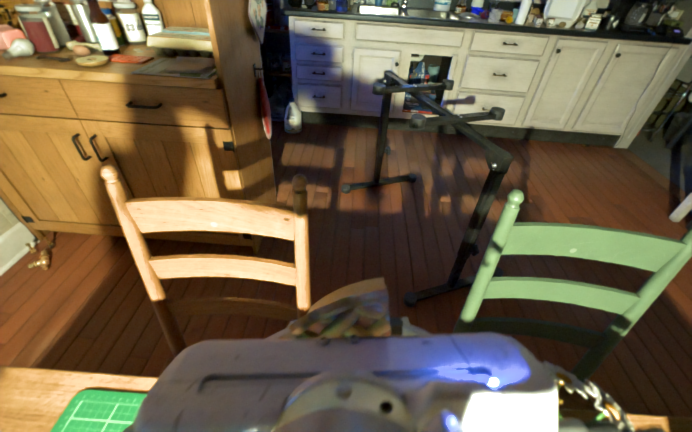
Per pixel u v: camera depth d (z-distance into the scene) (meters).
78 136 1.235
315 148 2.562
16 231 1.533
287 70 2.867
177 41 1.199
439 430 0.089
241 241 1.567
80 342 1.245
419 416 0.125
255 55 1.395
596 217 2.056
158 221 0.593
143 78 1.066
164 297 0.694
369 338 0.192
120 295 1.419
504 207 0.550
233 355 0.177
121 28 1.323
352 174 2.293
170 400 0.140
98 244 1.650
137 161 1.305
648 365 1.297
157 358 1.214
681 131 2.804
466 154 2.623
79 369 1.167
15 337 1.247
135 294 1.427
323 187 2.150
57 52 1.213
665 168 2.629
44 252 1.544
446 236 1.839
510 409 0.123
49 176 1.378
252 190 1.503
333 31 2.352
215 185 1.364
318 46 2.424
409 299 1.443
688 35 2.301
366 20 2.287
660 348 1.359
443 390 0.126
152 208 0.573
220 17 1.026
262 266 0.653
